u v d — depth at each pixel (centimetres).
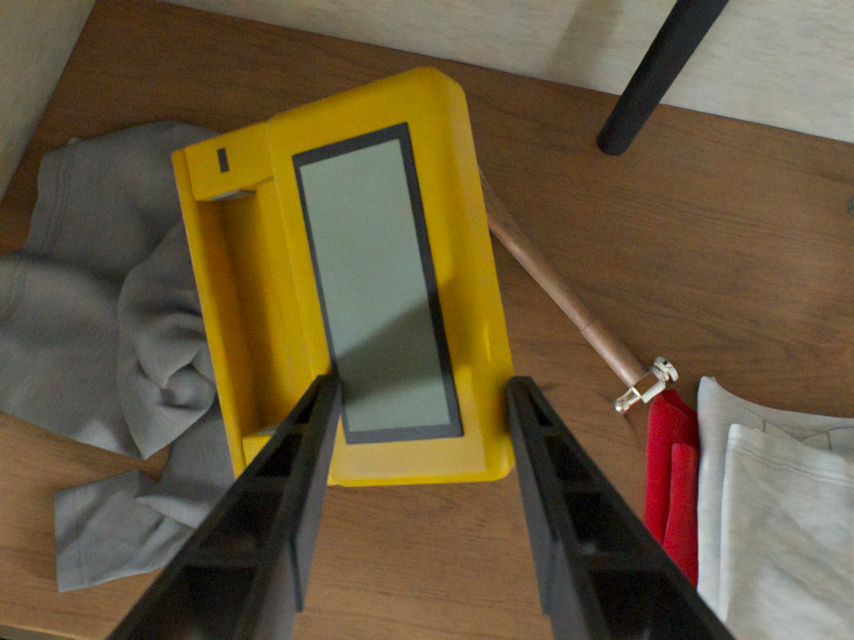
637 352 48.1
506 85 55.5
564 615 7.8
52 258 46.3
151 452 41.5
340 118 12.2
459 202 11.7
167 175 47.5
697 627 7.0
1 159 47.5
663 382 45.5
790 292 50.9
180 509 39.4
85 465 42.4
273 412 15.4
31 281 44.9
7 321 44.6
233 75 53.7
